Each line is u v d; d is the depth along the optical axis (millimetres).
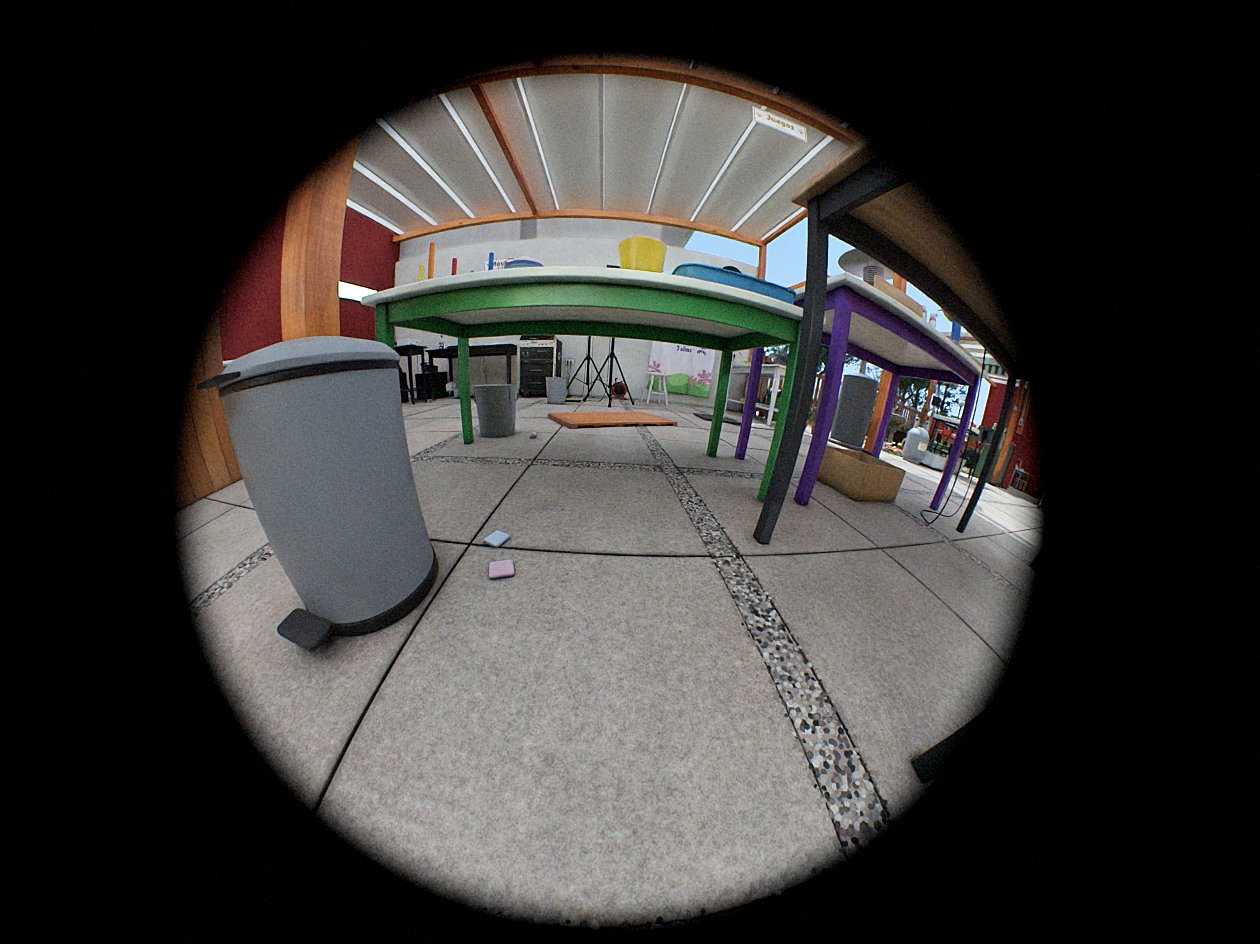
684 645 325
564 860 104
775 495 512
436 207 2403
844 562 489
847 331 547
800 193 271
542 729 215
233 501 470
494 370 3988
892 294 484
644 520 637
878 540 577
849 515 725
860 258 1593
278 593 267
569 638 329
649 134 1430
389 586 289
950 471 735
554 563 471
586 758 191
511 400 1295
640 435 1553
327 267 293
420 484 737
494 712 223
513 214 2823
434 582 384
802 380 415
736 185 1989
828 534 607
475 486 751
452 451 1069
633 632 345
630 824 135
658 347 3821
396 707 197
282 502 171
